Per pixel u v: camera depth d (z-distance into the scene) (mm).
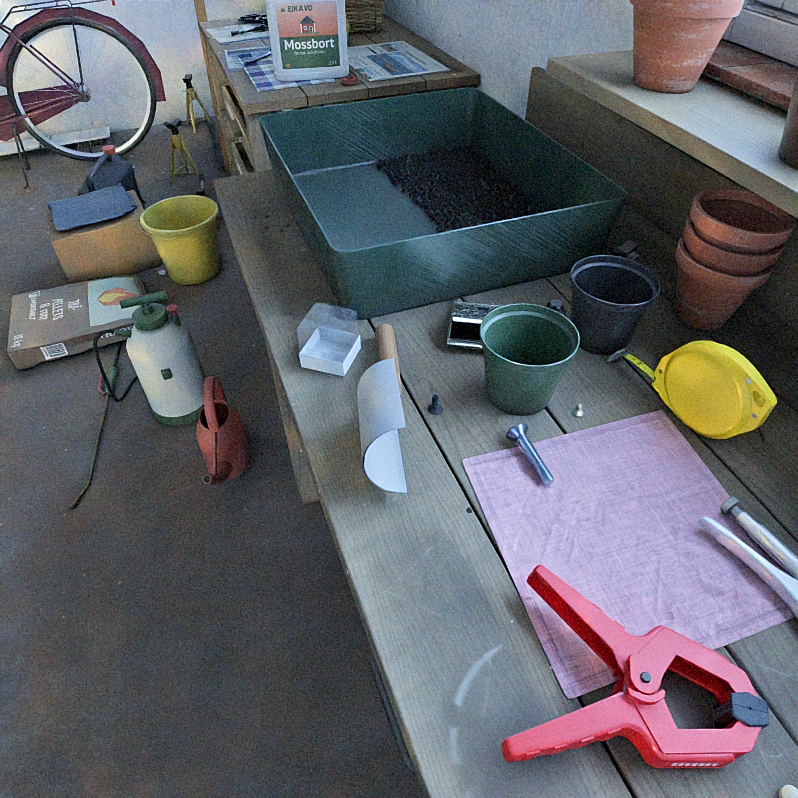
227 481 1623
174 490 1601
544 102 1091
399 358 688
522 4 1106
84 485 1611
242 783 1108
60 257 2170
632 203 943
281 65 1256
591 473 566
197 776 1115
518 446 593
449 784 384
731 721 400
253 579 1415
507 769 390
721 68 724
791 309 720
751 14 767
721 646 446
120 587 1397
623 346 686
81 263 2222
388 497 549
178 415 1737
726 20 644
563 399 639
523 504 542
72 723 1179
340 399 640
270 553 1465
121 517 1538
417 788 1103
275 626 1332
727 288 652
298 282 797
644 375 666
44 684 1233
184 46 3285
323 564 1444
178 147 2813
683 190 835
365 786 1106
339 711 1203
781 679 428
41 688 1227
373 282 693
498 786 383
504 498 546
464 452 588
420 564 500
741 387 530
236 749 1151
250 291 788
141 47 2828
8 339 1919
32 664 1263
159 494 1591
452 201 953
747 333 720
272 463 1667
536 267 778
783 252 710
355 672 1260
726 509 521
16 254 2474
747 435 602
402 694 425
